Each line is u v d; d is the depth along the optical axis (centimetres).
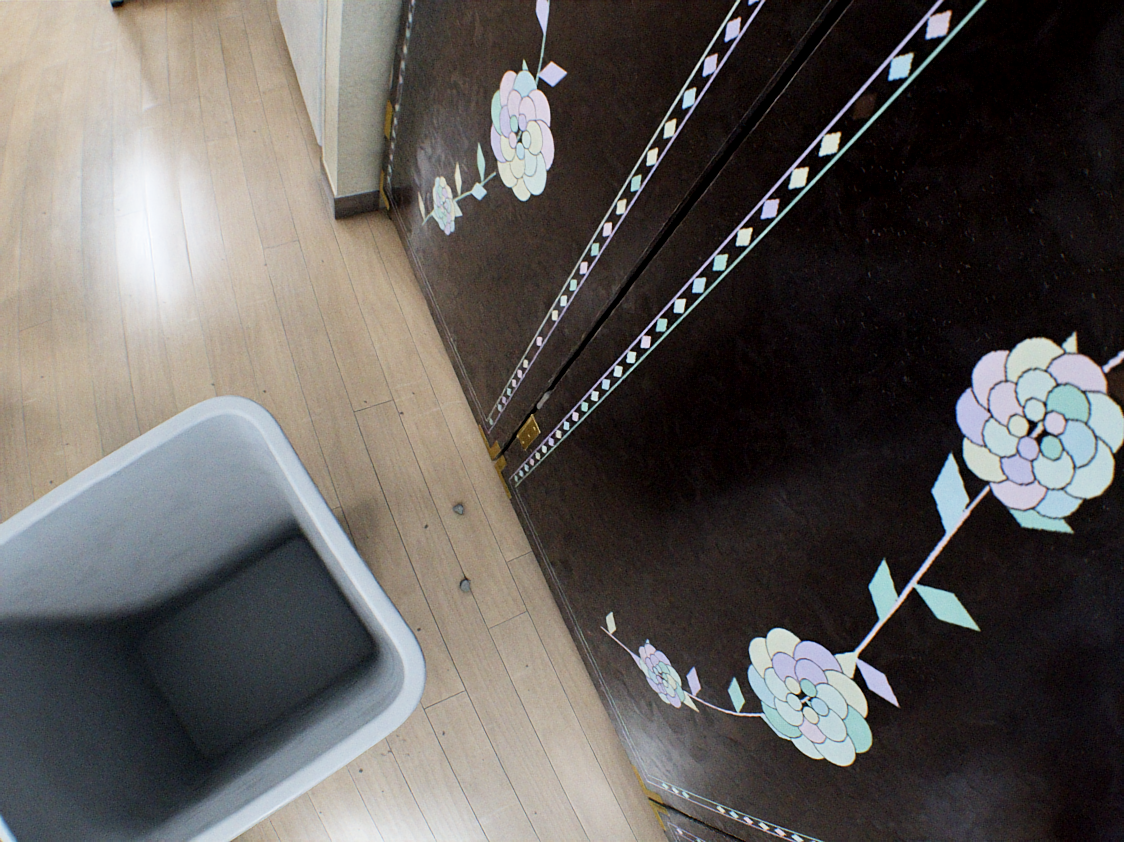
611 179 42.2
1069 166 15.2
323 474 89.9
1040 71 14.6
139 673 65.5
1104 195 14.2
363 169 99.6
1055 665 20.2
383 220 111.5
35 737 34.8
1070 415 18.2
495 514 96.3
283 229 103.9
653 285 42.1
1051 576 20.2
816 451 32.7
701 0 28.2
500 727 83.2
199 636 74.3
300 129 114.4
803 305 30.4
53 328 82.3
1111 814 15.9
